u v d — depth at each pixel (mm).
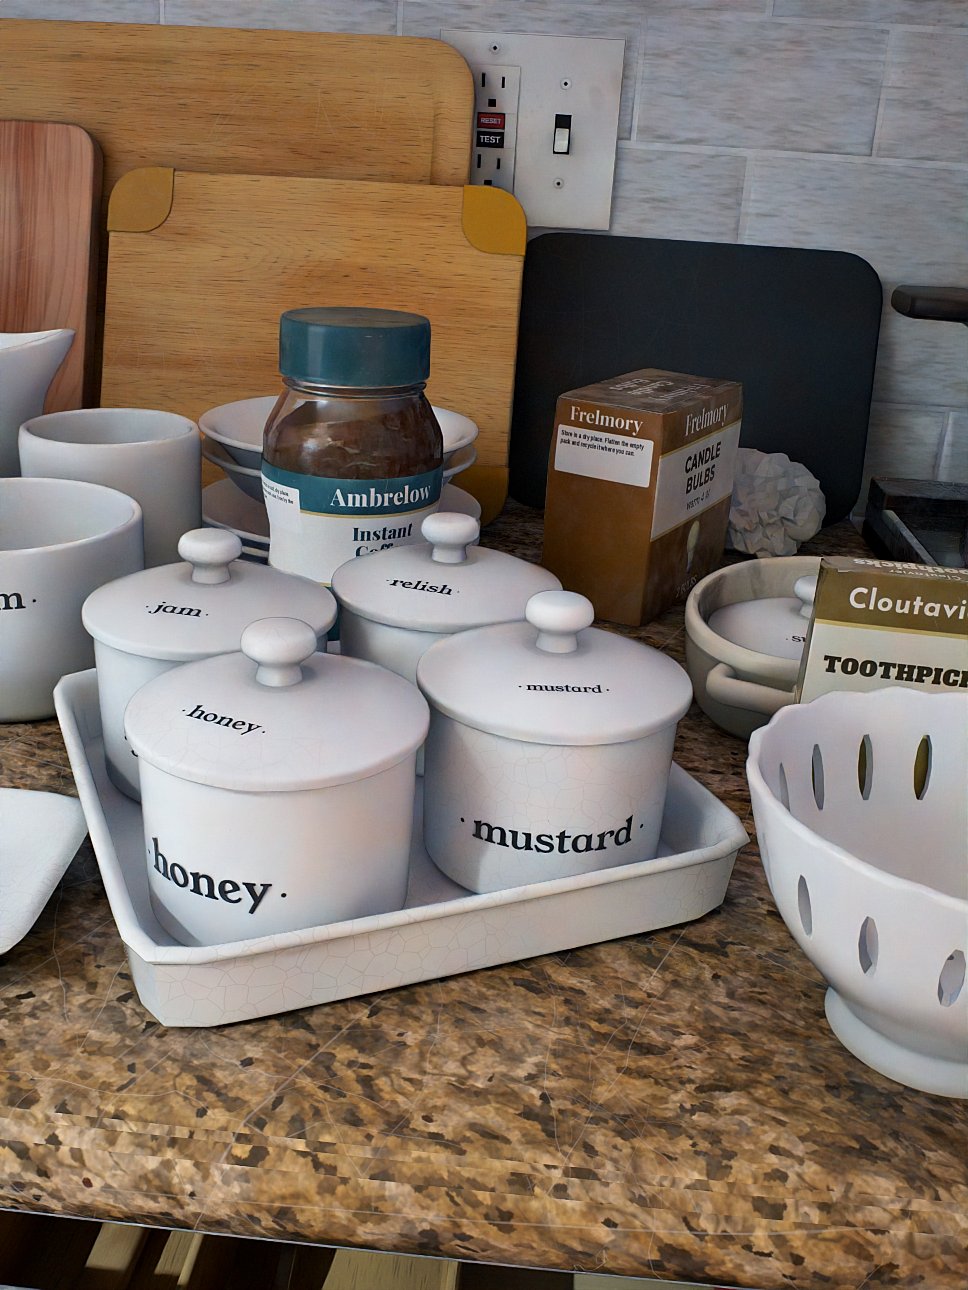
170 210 780
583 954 390
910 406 853
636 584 646
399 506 532
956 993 302
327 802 343
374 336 508
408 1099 327
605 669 392
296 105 781
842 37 770
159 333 788
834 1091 339
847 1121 328
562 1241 307
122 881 362
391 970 362
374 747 348
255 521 691
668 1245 305
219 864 348
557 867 389
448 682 390
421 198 771
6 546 582
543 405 840
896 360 840
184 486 612
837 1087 340
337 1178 310
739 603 597
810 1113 330
